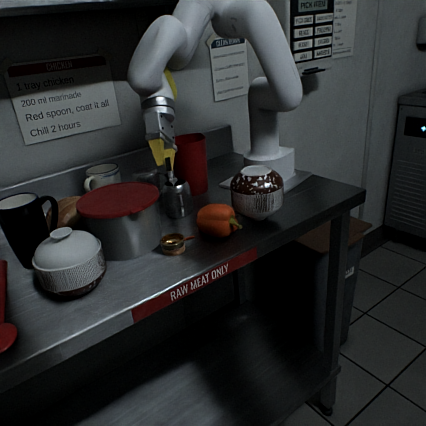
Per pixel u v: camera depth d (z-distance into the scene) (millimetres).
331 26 1381
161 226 929
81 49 1022
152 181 1040
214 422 1167
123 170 1180
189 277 727
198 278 737
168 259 791
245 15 787
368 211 2207
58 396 1342
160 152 803
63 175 1076
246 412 1186
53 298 710
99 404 1268
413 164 2055
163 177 1244
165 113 825
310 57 1369
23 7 736
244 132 1455
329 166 1845
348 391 1486
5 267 804
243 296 1641
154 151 805
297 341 1425
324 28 1363
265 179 829
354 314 1860
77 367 1350
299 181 1074
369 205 2192
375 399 1444
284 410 1179
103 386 1332
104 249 856
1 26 902
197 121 1314
